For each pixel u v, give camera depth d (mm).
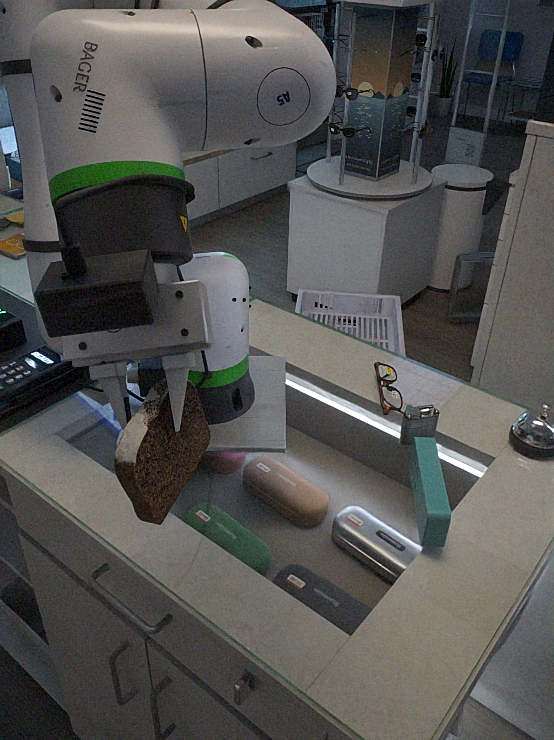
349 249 3017
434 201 3140
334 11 5391
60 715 1612
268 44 496
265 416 1077
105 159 466
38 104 491
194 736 1001
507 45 6286
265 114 514
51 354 1166
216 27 490
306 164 5351
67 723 1596
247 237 4091
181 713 995
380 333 2550
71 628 1164
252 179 4382
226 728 908
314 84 510
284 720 784
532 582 841
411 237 3089
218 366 1010
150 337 499
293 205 3115
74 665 1251
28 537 1117
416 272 3282
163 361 504
